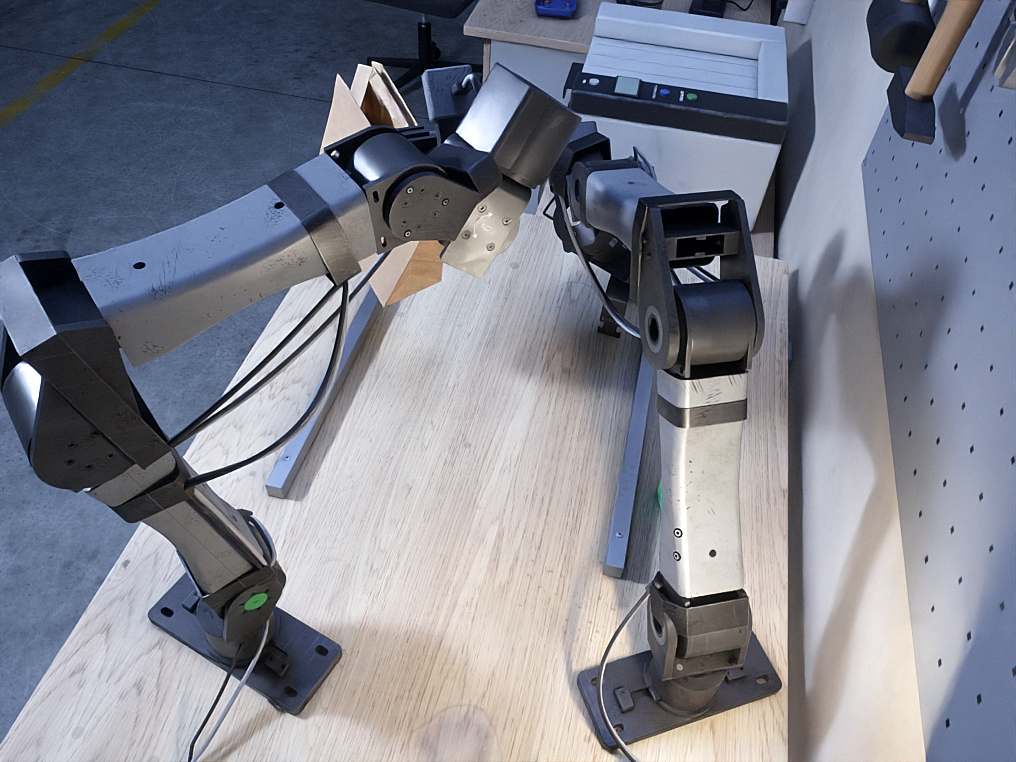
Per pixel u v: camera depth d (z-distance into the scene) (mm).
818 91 1399
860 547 735
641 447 956
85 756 721
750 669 791
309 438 950
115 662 778
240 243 482
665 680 735
